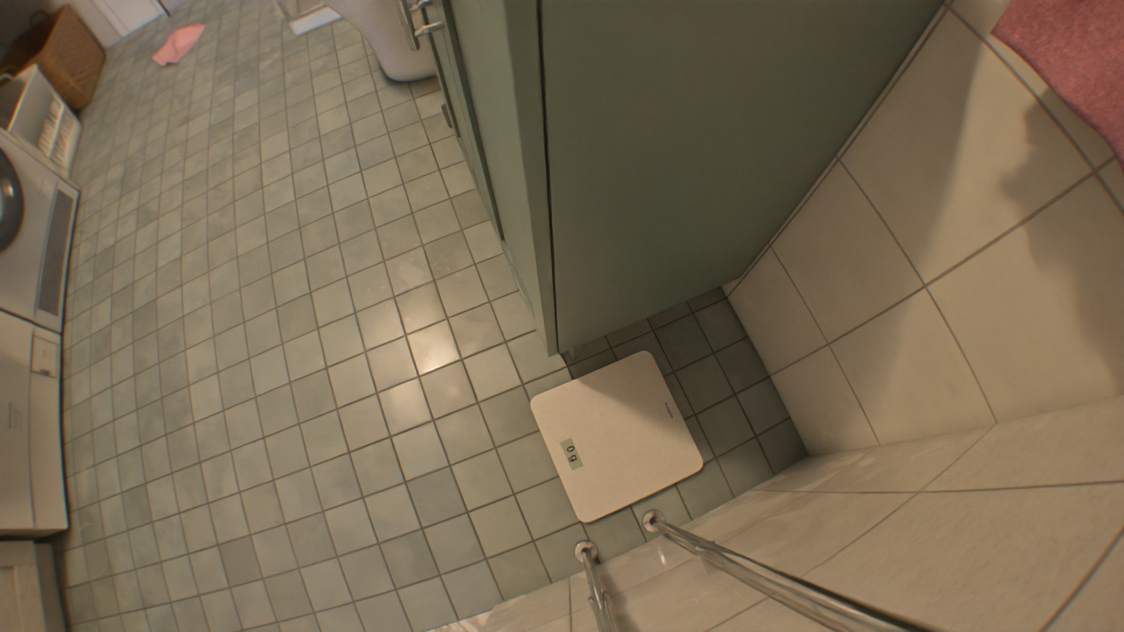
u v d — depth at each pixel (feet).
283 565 2.621
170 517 2.699
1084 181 0.792
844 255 1.937
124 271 3.488
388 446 2.933
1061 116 0.792
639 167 1.272
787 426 2.926
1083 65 0.561
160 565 2.557
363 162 3.793
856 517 1.380
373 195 3.658
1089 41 0.534
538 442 2.938
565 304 2.052
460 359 3.146
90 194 3.894
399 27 3.453
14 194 2.778
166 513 2.708
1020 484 0.849
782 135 1.410
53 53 3.735
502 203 2.159
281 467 2.870
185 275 3.444
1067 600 0.437
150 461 2.850
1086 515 0.566
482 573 2.636
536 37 0.746
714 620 1.187
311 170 3.789
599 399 2.955
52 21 4.083
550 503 2.796
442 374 3.110
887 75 1.275
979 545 0.754
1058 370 1.017
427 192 3.650
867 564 1.018
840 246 1.942
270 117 4.082
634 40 0.827
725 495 2.780
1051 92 0.793
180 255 3.522
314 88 4.199
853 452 2.244
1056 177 0.870
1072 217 0.858
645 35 0.823
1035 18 0.618
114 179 3.943
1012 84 0.894
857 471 1.882
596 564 2.650
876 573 0.944
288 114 4.079
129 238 3.626
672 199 1.537
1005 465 0.995
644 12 0.767
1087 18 0.520
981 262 1.229
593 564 2.148
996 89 0.950
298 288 3.367
